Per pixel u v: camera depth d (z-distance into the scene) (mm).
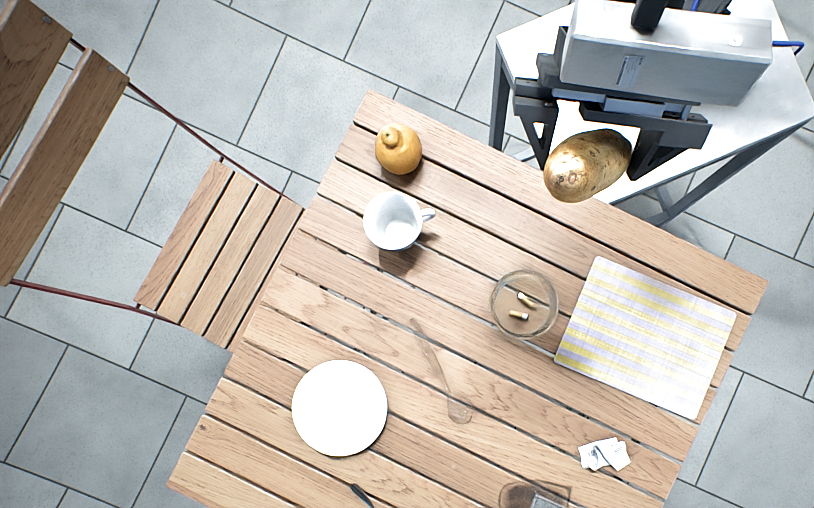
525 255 688
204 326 959
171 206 1434
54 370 1415
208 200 969
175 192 1435
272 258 965
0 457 1406
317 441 664
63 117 720
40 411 1411
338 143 1442
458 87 1448
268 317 685
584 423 679
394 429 679
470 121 1444
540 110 318
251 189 970
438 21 1456
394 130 614
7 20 635
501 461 677
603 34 199
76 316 1421
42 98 1445
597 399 681
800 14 1456
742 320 685
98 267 1427
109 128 1442
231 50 1452
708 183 1080
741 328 684
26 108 683
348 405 672
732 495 1403
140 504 1401
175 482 676
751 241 1431
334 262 688
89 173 1437
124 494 1402
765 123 787
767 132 786
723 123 787
